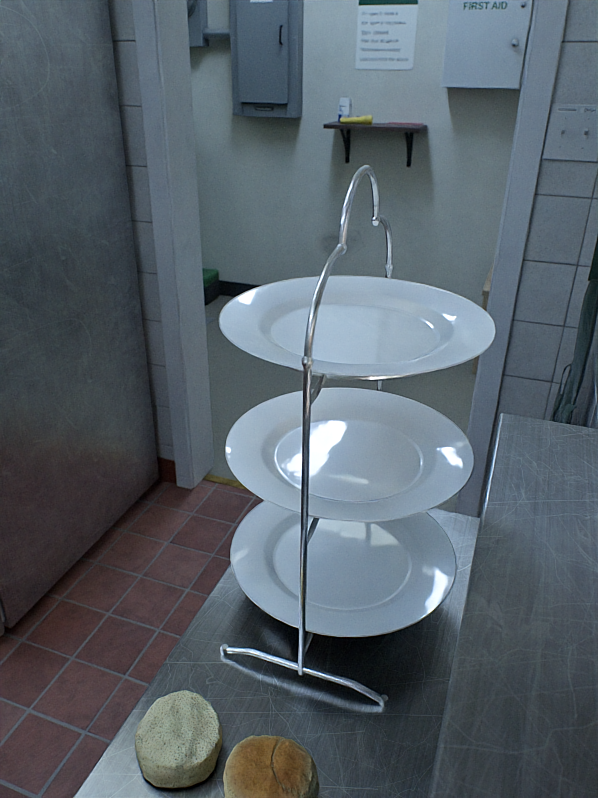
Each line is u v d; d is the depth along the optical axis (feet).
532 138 4.679
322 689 1.712
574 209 4.827
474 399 5.776
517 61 9.549
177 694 1.620
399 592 1.857
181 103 5.837
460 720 0.986
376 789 1.478
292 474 1.729
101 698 5.023
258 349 1.447
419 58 10.424
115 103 5.574
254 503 7.254
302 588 1.581
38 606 5.857
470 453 1.759
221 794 1.464
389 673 1.759
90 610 5.820
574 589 1.234
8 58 4.423
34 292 5.045
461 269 11.663
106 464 6.396
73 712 4.912
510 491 1.515
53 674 5.213
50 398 5.438
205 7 11.173
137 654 5.396
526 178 4.807
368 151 11.337
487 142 10.610
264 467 1.717
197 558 6.443
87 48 5.133
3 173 4.554
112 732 4.770
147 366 6.953
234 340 1.480
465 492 6.182
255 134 11.914
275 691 1.705
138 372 6.659
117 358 6.261
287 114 11.229
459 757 0.933
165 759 1.466
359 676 1.749
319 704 1.672
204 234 13.191
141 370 6.706
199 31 11.189
